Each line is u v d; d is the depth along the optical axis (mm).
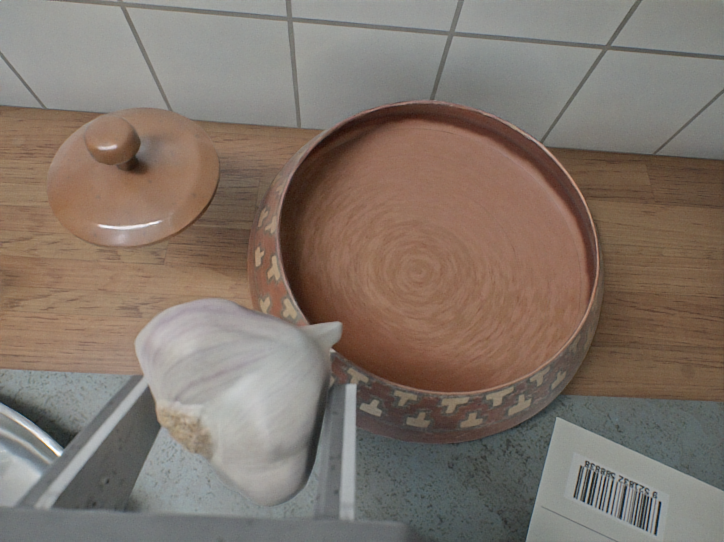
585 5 280
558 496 296
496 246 352
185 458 289
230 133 389
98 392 300
